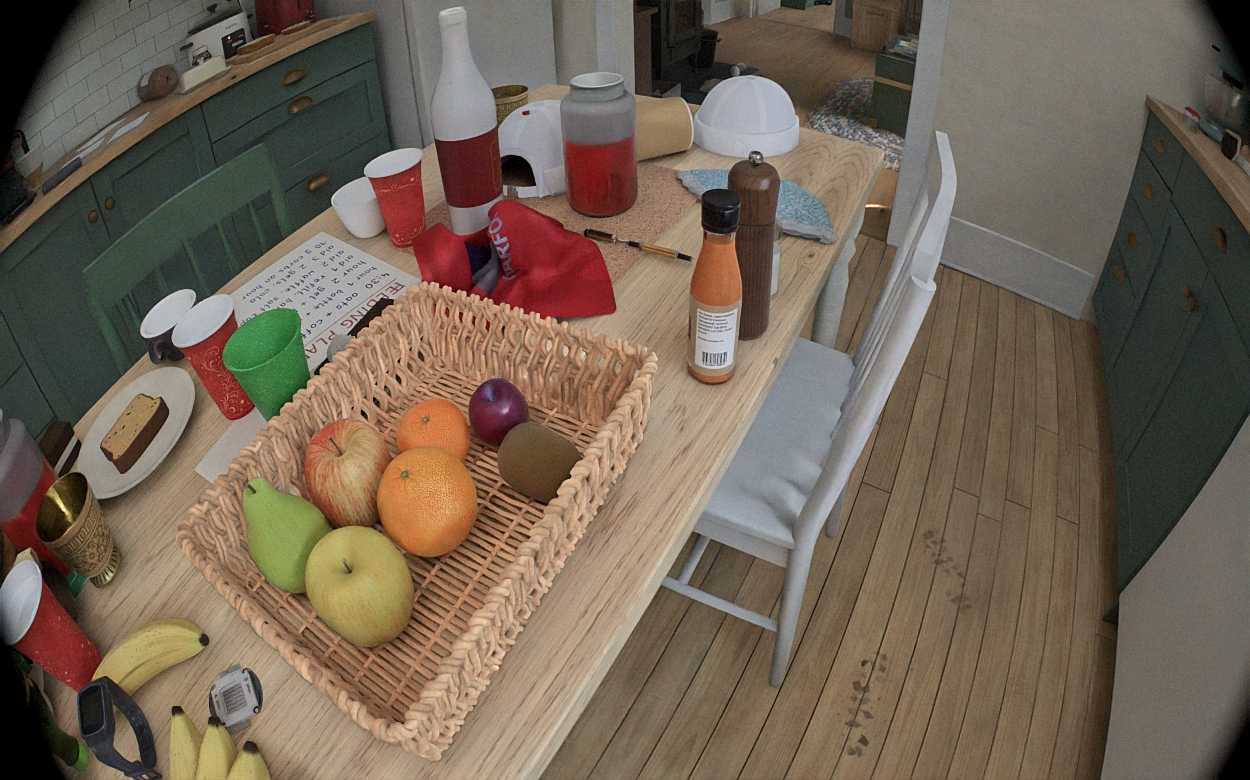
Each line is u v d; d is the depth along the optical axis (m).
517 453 0.453
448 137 0.662
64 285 1.016
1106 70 1.358
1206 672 0.561
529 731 0.353
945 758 0.948
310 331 0.646
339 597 0.343
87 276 0.579
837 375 1.022
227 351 0.461
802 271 0.705
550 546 0.394
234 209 0.801
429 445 0.463
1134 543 1.041
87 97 1.179
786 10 6.036
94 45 1.111
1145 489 1.064
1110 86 1.381
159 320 0.623
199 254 1.434
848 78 3.933
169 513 0.460
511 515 0.467
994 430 1.541
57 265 0.977
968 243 2.032
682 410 0.550
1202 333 0.906
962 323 1.880
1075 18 1.322
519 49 2.162
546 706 0.366
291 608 0.401
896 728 1.009
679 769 0.988
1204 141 1.016
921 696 1.049
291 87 1.511
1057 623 1.114
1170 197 1.150
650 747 1.020
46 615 0.269
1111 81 1.368
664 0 3.115
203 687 0.346
